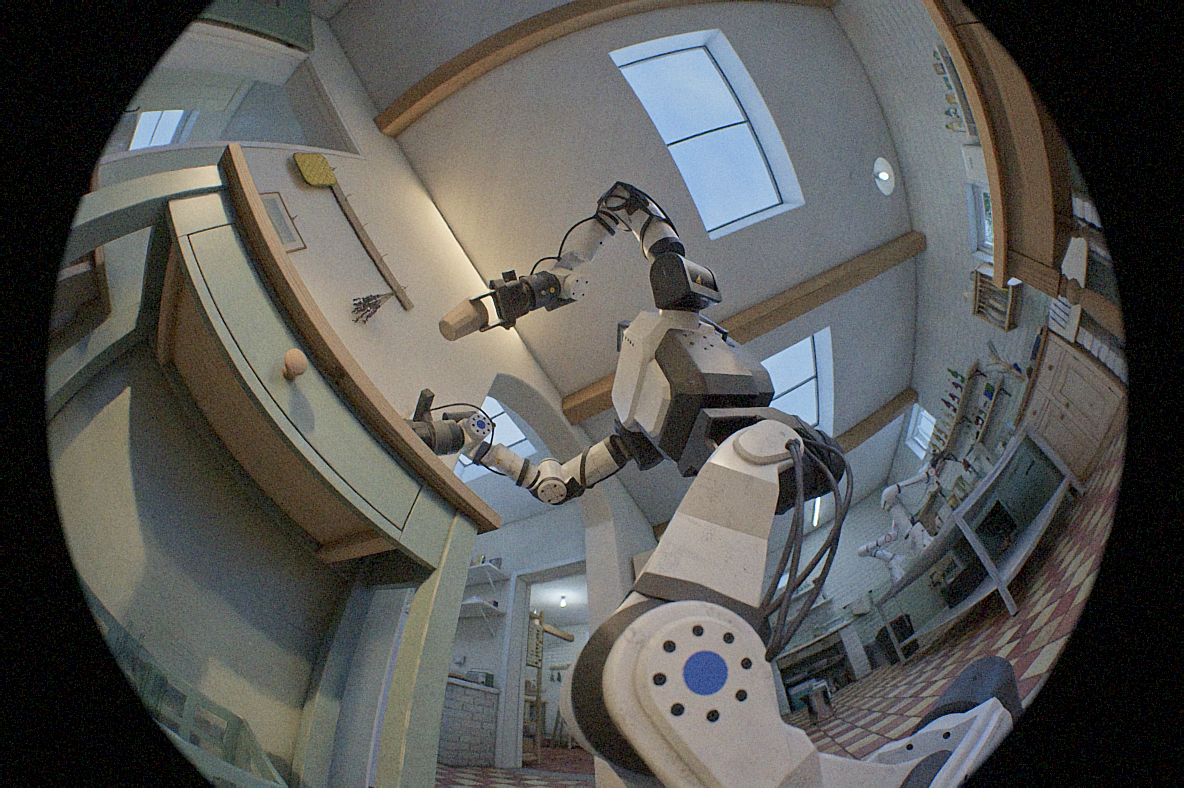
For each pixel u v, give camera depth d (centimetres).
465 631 242.5
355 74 93.9
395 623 47.5
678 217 174.8
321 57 57.4
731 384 50.1
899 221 155.5
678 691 10.9
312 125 77.5
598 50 112.4
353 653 30.9
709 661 12.4
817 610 287.1
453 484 43.2
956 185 76.9
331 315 67.5
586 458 82.8
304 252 60.3
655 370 56.4
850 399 254.6
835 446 43.4
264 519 32.6
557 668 400.3
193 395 22.3
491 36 91.7
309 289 60.8
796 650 231.5
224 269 17.2
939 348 179.6
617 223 74.4
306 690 20.0
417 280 117.8
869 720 44.4
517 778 87.7
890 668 111.4
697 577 22.6
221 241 16.2
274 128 87.0
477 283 180.2
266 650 18.7
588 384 236.1
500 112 134.6
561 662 410.5
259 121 76.5
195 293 13.4
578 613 434.4
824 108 117.3
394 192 119.2
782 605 15.7
